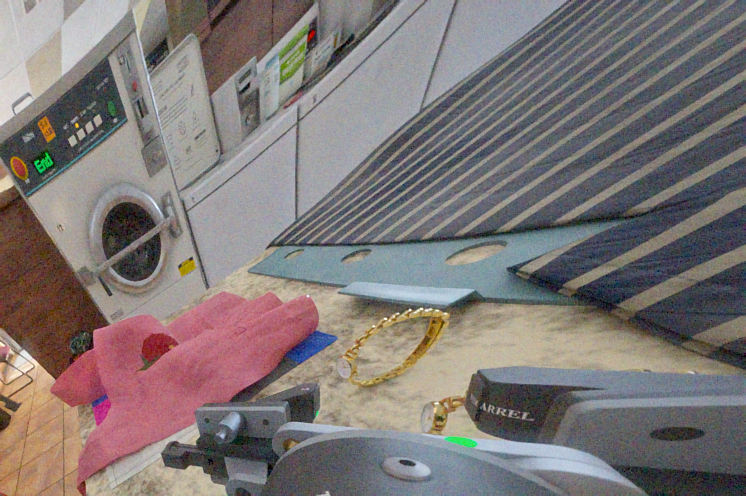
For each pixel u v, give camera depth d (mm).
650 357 163
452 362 199
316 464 55
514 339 193
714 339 154
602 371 90
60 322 1962
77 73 981
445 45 1401
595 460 50
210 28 1482
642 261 187
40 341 1991
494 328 204
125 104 1052
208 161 1627
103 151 1090
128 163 1132
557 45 419
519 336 194
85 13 3577
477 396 106
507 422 98
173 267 1421
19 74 3596
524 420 94
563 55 395
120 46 993
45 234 1652
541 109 344
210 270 1525
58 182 1090
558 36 431
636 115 272
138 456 279
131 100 1051
